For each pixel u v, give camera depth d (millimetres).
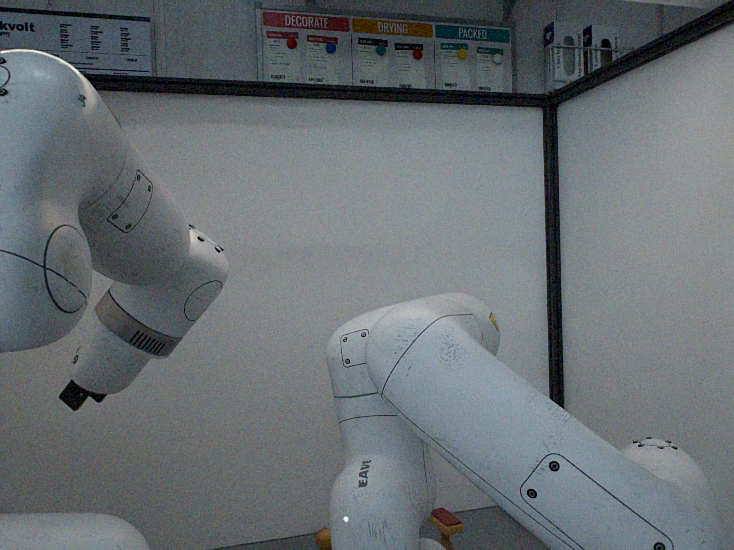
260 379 994
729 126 744
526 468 369
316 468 1022
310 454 1019
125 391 939
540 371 1130
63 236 279
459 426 387
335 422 1029
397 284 1053
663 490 355
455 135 1075
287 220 1000
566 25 1825
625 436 958
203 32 1615
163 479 957
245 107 978
